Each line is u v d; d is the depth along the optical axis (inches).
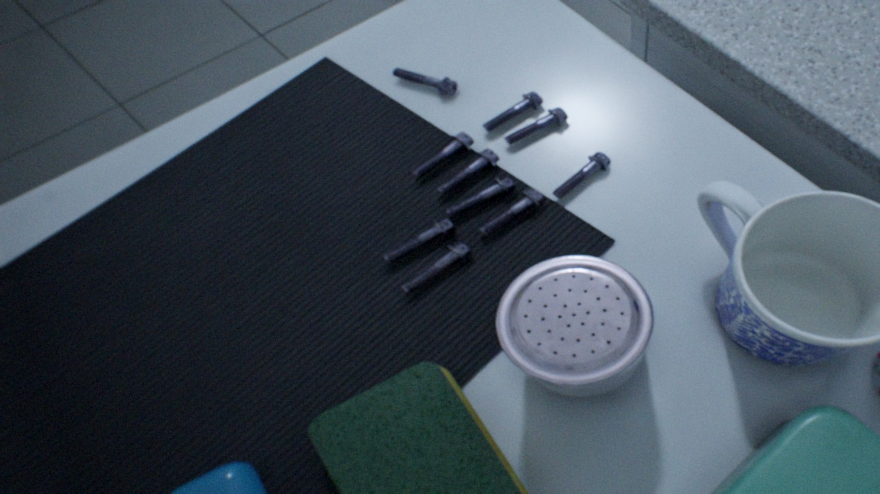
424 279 15.86
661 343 15.67
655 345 15.65
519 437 14.78
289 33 61.27
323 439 13.48
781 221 14.24
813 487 11.68
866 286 15.15
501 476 13.28
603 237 16.74
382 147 17.94
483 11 20.20
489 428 14.87
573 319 12.18
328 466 13.29
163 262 16.53
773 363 15.35
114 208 17.19
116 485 14.37
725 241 15.37
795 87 18.43
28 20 61.89
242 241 16.76
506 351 12.11
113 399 15.13
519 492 13.20
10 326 15.88
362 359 15.44
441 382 13.98
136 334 15.76
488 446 13.51
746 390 15.19
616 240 16.84
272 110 18.48
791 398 15.11
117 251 16.67
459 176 17.05
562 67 19.26
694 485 14.34
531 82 19.03
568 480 14.40
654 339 15.72
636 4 20.53
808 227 14.78
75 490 14.35
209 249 16.67
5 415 15.02
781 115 19.29
